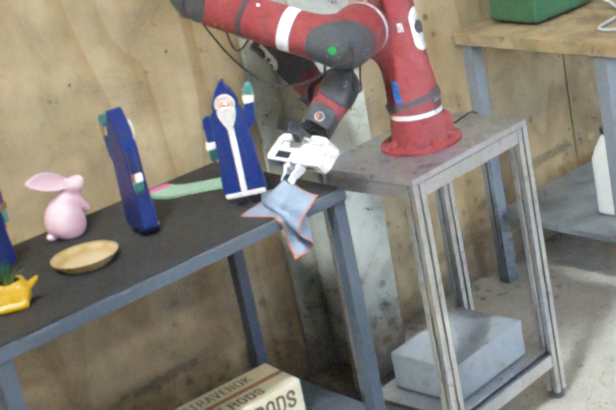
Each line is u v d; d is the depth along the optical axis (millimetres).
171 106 3550
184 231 3100
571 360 3852
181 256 2951
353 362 3816
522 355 3599
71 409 3441
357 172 3234
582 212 4265
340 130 3654
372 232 3796
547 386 3662
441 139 3325
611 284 4292
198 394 3717
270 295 3858
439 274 3219
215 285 3716
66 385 3423
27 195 3288
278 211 3097
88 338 3452
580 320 4084
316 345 3986
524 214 3499
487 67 4402
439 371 3289
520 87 4529
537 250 3516
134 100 3469
